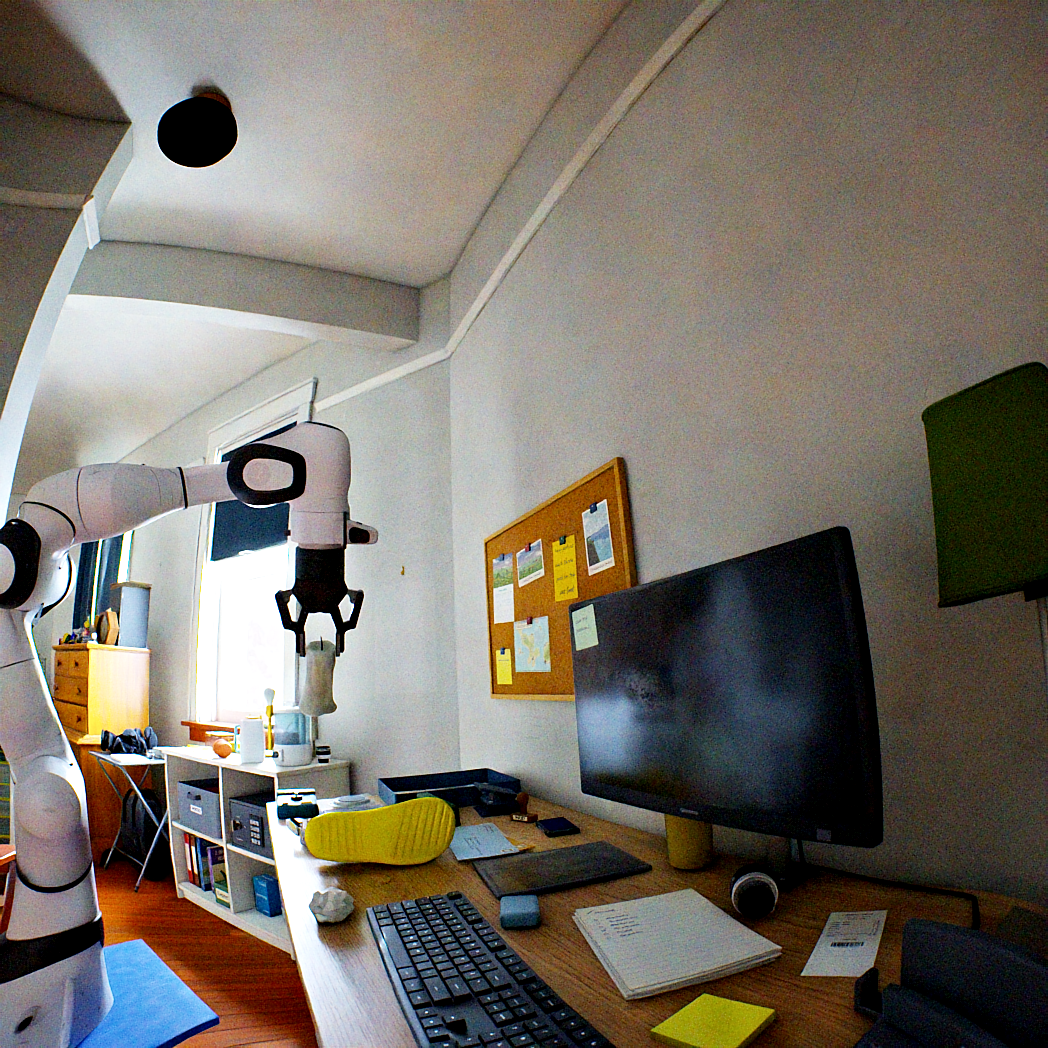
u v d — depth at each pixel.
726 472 0.910
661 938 0.506
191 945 1.540
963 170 0.501
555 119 1.607
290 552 2.561
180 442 3.484
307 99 1.495
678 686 0.650
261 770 1.817
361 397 2.582
